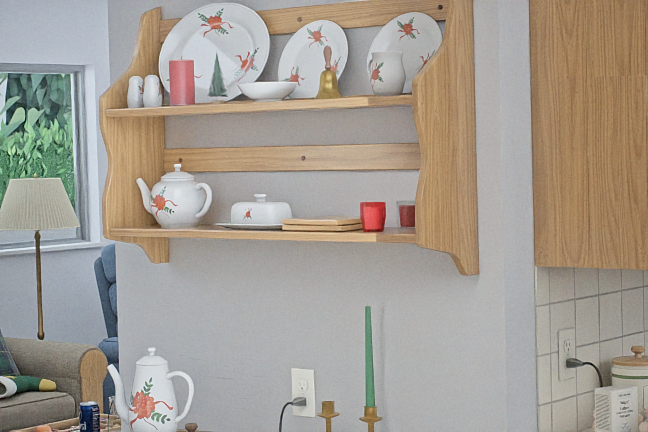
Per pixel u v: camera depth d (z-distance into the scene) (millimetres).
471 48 3470
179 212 3842
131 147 3984
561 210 3509
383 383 3687
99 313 8895
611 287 3820
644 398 3685
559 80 3495
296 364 3848
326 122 3751
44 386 7572
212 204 3992
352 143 3706
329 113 3744
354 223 3534
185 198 3840
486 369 3508
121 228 3903
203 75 3918
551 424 3610
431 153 3357
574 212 3489
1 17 8340
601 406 3521
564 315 3651
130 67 3989
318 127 3767
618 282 3847
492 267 3484
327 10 3714
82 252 8793
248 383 3948
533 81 3536
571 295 3675
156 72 4050
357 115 3693
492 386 3500
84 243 8814
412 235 3354
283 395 3879
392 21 3589
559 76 3494
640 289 3934
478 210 3499
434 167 3366
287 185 3836
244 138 3914
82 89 8897
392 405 3674
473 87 3478
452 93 3415
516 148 3501
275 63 3839
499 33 3444
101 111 3914
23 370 7831
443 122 3390
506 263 3473
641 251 3392
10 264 8400
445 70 3394
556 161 3510
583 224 3476
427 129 3345
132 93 3904
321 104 3487
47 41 8585
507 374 3480
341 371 3762
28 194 8053
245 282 3937
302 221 3555
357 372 3733
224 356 3994
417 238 3341
